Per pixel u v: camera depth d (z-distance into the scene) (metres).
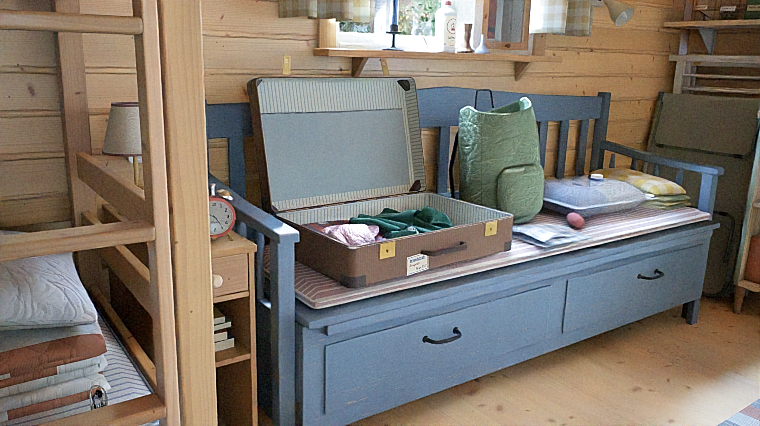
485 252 1.826
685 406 2.008
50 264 1.194
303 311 1.538
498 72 2.552
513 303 1.927
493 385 2.105
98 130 1.733
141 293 1.239
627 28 2.962
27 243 0.798
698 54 3.185
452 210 2.084
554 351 2.364
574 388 2.100
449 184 2.525
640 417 1.938
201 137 0.947
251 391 1.526
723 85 3.103
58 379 1.093
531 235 1.983
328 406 1.595
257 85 1.822
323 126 1.977
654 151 3.185
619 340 2.474
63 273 1.176
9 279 1.085
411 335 1.709
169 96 0.907
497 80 2.553
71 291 1.118
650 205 2.523
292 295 1.506
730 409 1.998
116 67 1.728
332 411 1.606
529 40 2.609
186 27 0.900
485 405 1.982
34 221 1.652
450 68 2.399
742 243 2.705
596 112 2.903
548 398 2.033
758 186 2.658
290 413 1.576
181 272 0.974
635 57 3.043
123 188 1.259
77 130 1.636
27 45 1.595
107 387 1.128
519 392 2.065
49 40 1.621
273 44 1.971
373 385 1.668
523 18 2.579
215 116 1.876
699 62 3.053
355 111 2.051
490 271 1.866
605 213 2.420
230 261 1.418
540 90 2.710
